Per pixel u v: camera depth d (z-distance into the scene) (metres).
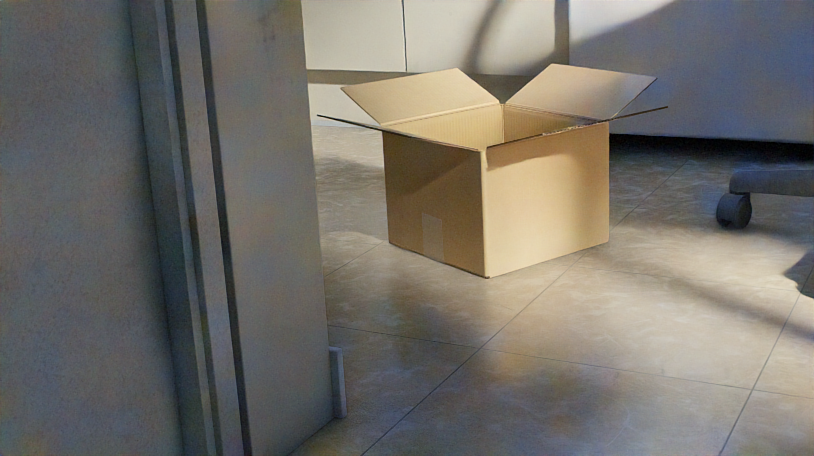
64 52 0.840
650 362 1.298
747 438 1.108
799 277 1.545
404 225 1.749
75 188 0.864
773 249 1.667
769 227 1.772
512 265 1.629
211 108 0.973
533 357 1.330
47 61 0.826
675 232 1.773
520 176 1.602
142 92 0.914
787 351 1.306
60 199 0.851
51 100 0.833
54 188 0.844
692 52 2.184
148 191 0.940
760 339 1.345
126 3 0.895
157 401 0.975
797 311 1.425
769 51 2.114
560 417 1.175
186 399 0.992
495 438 1.138
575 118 1.746
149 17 0.888
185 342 0.972
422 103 1.825
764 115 2.153
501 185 1.584
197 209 0.941
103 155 0.888
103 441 0.918
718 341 1.346
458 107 1.836
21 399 0.833
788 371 1.253
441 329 1.431
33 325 0.837
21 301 0.825
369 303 1.537
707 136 2.219
